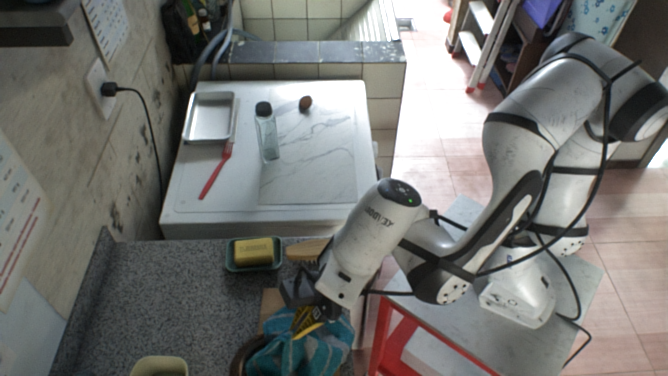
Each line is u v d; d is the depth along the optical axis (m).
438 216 0.730
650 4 2.145
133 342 0.920
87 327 0.937
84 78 0.961
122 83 1.158
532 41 2.402
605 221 2.290
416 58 3.210
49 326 0.823
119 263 1.041
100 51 1.041
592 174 0.860
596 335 1.886
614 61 0.708
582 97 0.656
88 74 0.968
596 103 0.673
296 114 1.452
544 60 0.770
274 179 1.265
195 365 0.894
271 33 2.123
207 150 1.335
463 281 0.683
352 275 0.704
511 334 1.153
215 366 0.894
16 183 0.731
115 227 1.101
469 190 2.401
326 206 1.210
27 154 0.771
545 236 0.929
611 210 2.340
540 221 0.934
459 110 2.840
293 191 1.238
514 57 2.981
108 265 1.036
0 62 0.706
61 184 0.874
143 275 1.022
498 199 0.670
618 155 2.467
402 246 0.720
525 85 0.694
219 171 1.281
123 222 1.146
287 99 1.501
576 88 0.654
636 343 1.866
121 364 0.890
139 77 1.267
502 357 1.113
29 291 0.769
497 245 0.697
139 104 1.264
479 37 3.178
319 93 1.527
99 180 1.025
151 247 1.072
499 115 0.696
